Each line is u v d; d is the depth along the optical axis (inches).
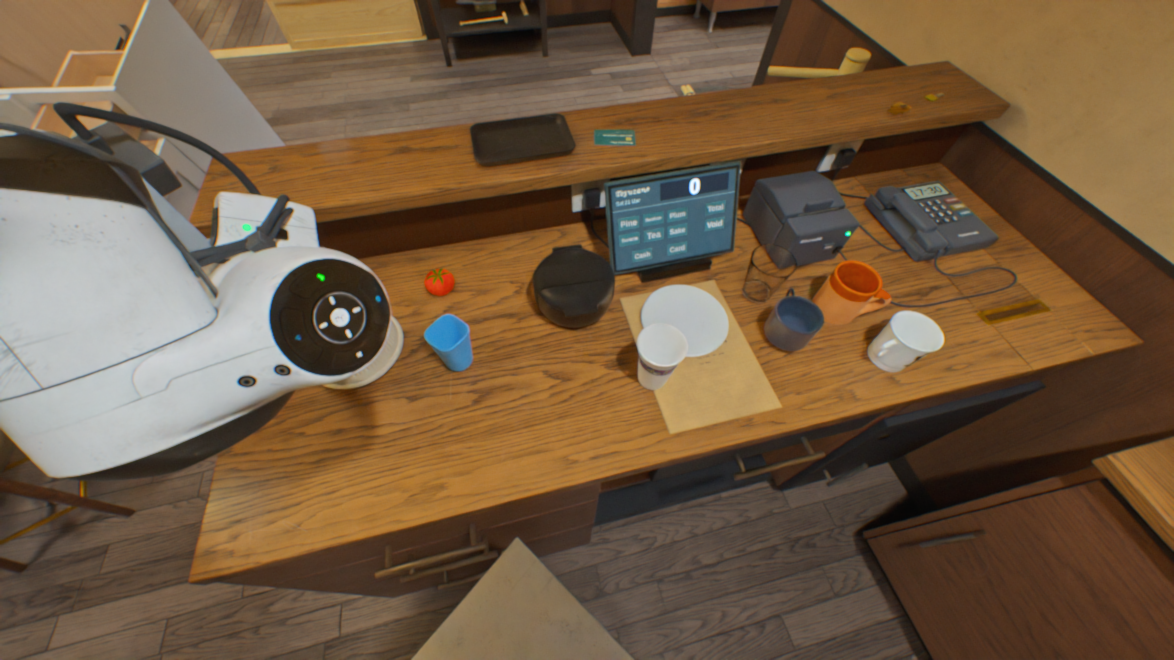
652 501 57.31
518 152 34.23
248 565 24.71
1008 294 36.21
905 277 37.13
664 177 32.81
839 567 56.11
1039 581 35.26
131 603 53.27
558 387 31.04
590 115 37.44
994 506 38.10
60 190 7.61
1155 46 31.82
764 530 58.41
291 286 9.16
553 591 24.11
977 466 50.64
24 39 68.34
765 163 40.15
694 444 28.83
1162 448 29.09
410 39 135.02
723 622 52.70
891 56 51.15
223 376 8.93
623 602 53.70
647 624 52.50
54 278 7.60
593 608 53.32
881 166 44.38
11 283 7.31
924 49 47.38
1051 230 39.62
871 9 52.50
